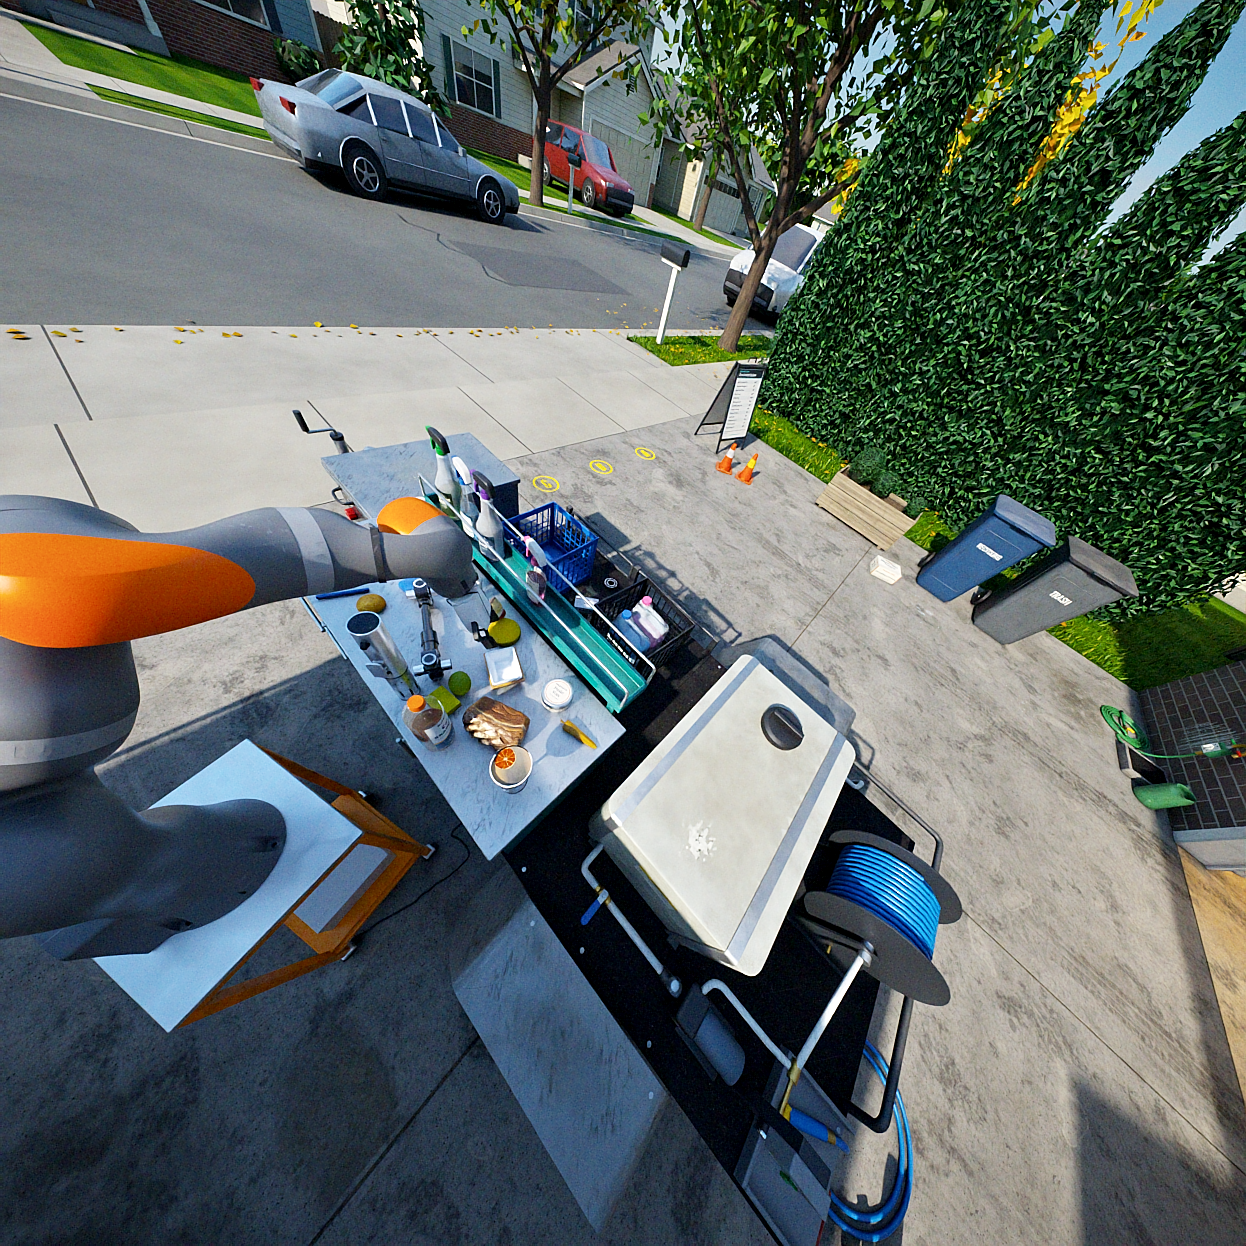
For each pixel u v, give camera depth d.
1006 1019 1.659
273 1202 0.961
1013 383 3.849
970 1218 1.270
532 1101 0.762
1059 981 1.818
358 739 1.636
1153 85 2.777
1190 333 3.078
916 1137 1.354
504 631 1.117
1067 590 3.002
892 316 4.246
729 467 4.125
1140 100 2.820
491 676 0.994
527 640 1.147
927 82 3.459
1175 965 2.033
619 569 1.942
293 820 0.813
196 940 0.678
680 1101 0.912
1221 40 2.635
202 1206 0.933
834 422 5.224
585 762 0.973
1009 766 2.598
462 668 1.037
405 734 0.899
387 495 1.412
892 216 3.944
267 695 1.644
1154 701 3.461
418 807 1.547
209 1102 1.021
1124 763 2.903
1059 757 2.793
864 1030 1.092
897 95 4.899
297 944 1.234
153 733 1.461
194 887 0.632
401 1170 1.037
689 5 4.554
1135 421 3.528
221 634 1.744
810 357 5.001
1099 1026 1.745
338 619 1.026
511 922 0.928
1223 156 2.766
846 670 2.739
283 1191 0.973
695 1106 0.914
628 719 1.484
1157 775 2.887
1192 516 3.611
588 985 0.887
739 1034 1.014
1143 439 3.626
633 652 1.380
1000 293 3.649
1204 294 3.061
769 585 3.109
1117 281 3.238
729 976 1.083
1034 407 3.954
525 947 0.898
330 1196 0.986
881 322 4.326
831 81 4.907
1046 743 2.849
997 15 3.165
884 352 4.518
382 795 1.539
